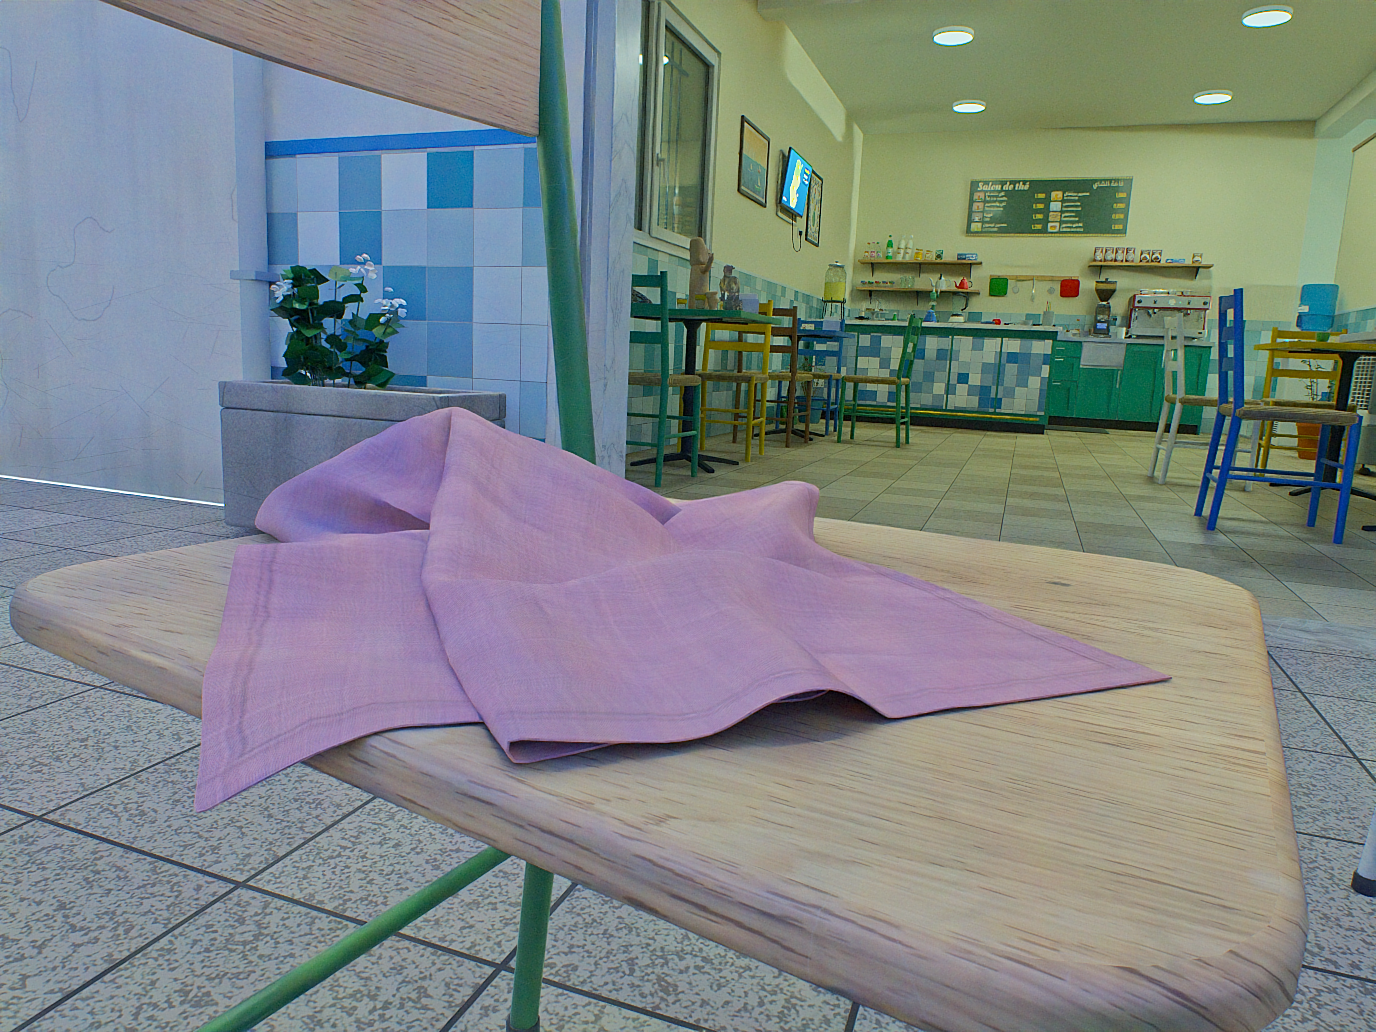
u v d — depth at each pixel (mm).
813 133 8004
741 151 6145
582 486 356
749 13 6057
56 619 272
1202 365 8745
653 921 877
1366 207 7136
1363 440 5595
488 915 874
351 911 869
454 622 246
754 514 405
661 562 283
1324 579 2549
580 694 205
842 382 6075
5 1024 702
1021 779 190
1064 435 7922
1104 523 3340
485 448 344
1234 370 3198
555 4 558
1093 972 130
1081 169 9385
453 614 250
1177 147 9053
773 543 344
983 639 284
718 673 225
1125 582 376
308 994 755
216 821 1018
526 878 670
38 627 277
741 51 5985
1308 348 4472
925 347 8107
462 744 195
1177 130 9031
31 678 1403
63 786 1077
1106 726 221
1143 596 353
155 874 911
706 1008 762
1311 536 3263
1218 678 260
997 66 7591
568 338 576
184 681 235
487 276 2445
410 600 281
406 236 2516
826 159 8569
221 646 245
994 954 133
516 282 2417
